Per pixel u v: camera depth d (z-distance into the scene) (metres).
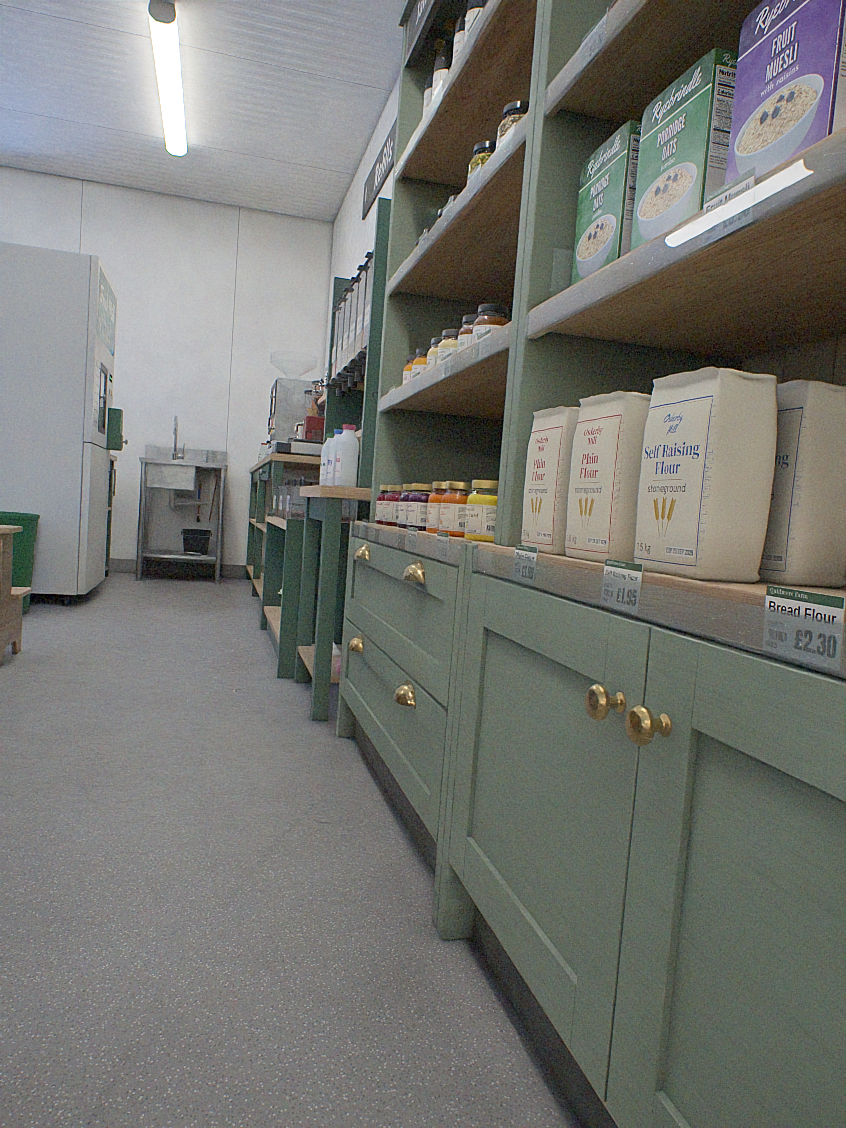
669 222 0.862
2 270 3.948
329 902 1.289
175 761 1.909
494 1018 1.022
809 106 0.659
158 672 2.833
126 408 5.994
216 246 6.060
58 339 4.044
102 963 1.078
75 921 1.177
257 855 1.439
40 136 5.099
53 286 4.015
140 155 5.276
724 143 0.812
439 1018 1.014
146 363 6.003
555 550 1.008
